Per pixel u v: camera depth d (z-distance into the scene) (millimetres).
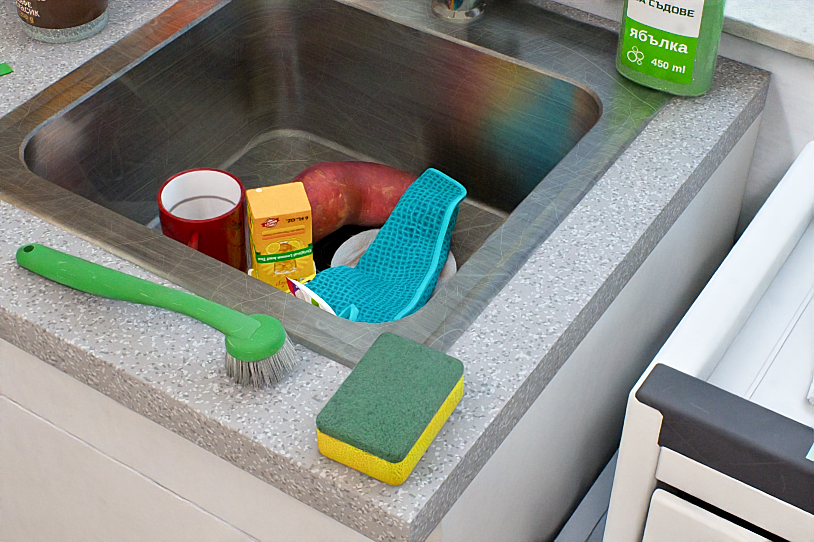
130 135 1250
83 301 983
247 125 1404
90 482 1161
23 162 1109
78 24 1242
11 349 1100
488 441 909
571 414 1069
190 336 956
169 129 1296
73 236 1039
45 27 1238
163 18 1278
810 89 1217
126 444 1080
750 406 862
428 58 1288
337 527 967
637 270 1078
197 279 997
